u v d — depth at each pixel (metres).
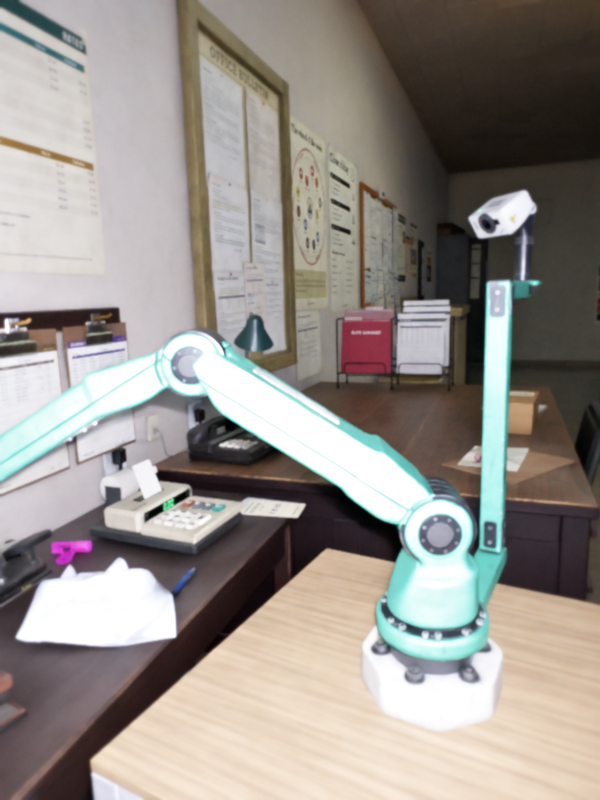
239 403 0.636
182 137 1.754
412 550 0.662
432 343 2.659
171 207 1.710
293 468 1.530
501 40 4.235
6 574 0.992
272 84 2.303
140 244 1.572
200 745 0.640
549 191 8.615
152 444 1.658
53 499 1.298
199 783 0.590
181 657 0.939
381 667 0.693
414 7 3.700
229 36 1.939
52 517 1.297
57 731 0.673
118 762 0.620
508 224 0.995
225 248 2.003
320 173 3.021
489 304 0.825
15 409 1.157
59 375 1.271
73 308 1.338
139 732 0.662
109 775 0.612
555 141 7.226
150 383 0.640
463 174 8.973
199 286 1.835
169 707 0.701
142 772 0.606
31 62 1.194
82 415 0.654
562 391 6.856
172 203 1.714
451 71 4.804
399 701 0.666
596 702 0.687
